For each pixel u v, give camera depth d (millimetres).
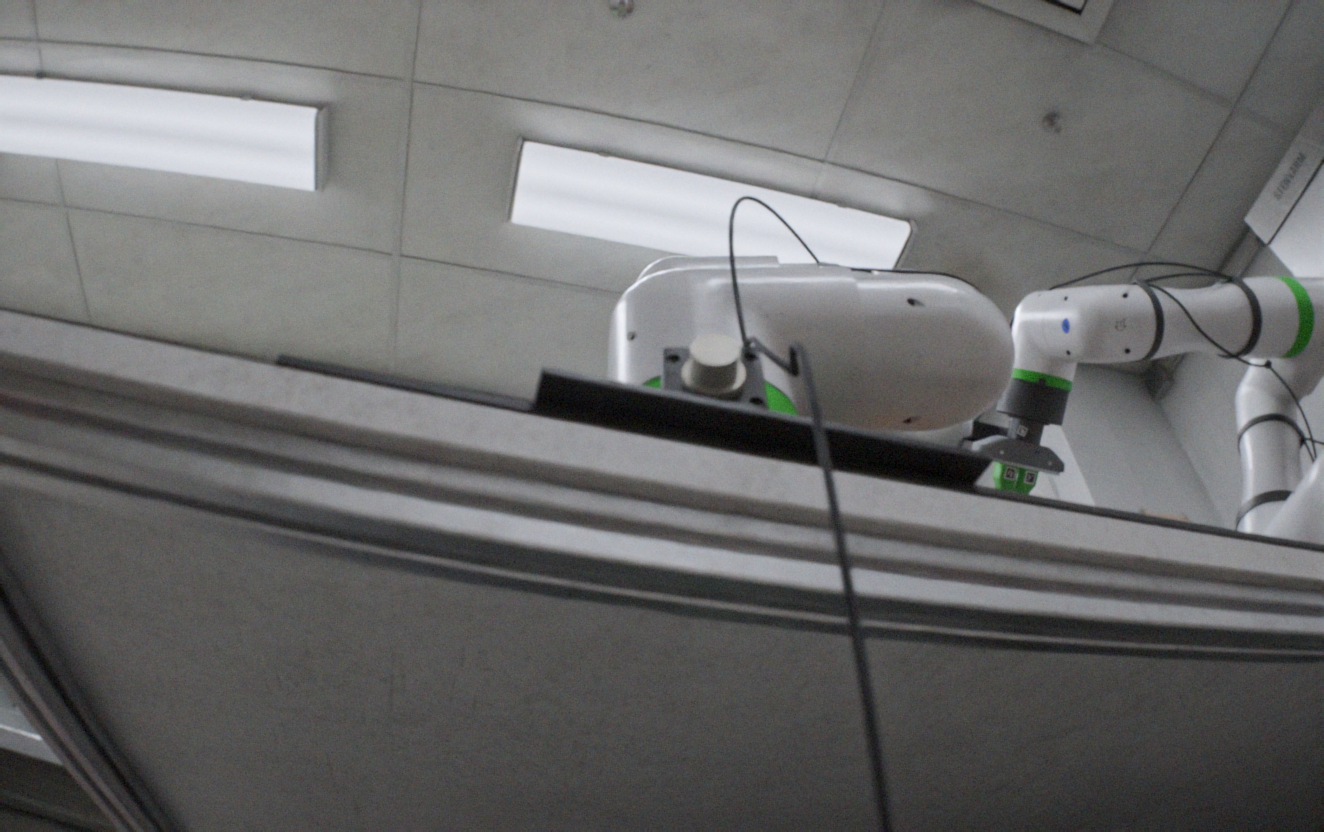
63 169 2318
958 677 524
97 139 2177
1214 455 2573
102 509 399
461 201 2487
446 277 2679
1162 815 826
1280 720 650
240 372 358
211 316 2763
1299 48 2051
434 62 2174
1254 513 992
